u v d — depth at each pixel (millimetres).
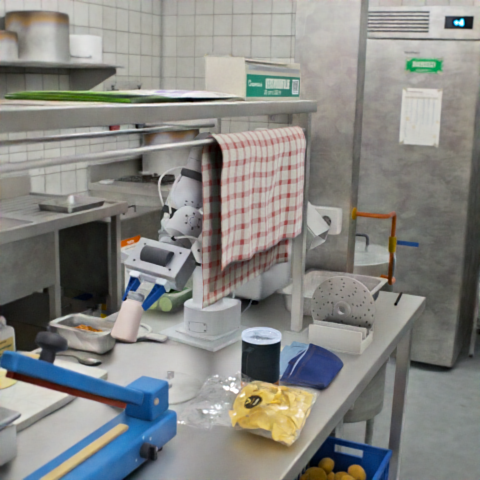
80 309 3900
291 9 4804
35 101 1126
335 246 2412
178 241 1635
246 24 4961
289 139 1688
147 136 4962
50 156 4308
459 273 3864
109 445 1180
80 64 3898
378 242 4024
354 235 2452
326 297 1861
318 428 1396
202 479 1200
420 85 3757
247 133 1506
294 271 1914
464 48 3625
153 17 5129
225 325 1864
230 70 1519
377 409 2782
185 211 1663
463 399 3664
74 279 4160
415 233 3924
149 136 4946
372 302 1811
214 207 1455
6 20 3694
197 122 5271
